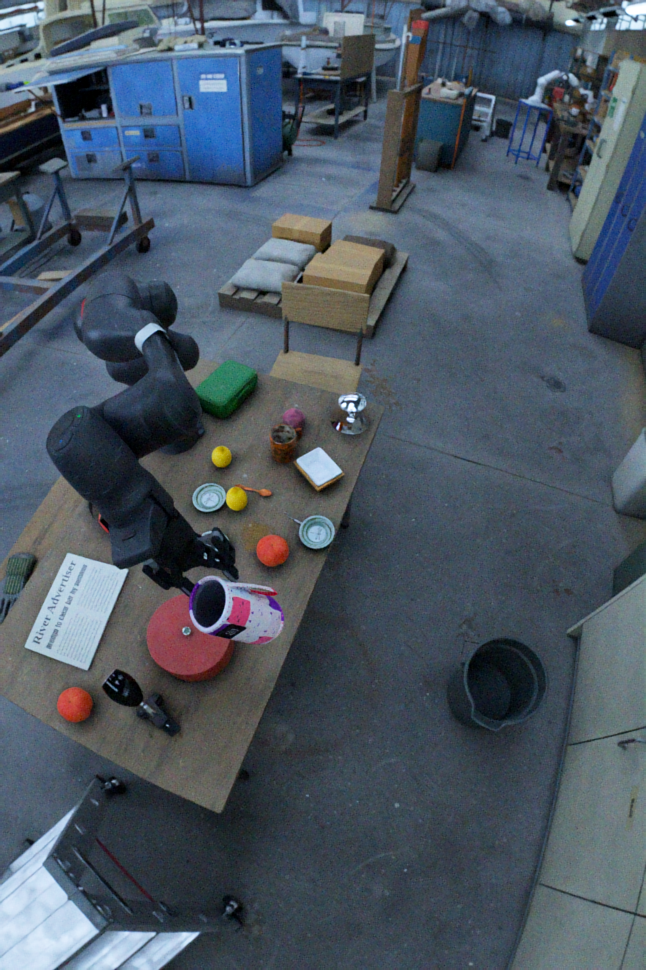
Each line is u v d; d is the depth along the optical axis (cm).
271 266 299.4
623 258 264.3
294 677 176.5
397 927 123.1
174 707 101.4
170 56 341.4
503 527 218.4
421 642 185.9
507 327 312.8
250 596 72.4
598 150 339.4
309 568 123.6
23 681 101.4
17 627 109.4
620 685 129.7
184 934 100.4
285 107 715.1
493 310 324.3
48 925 68.0
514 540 214.4
